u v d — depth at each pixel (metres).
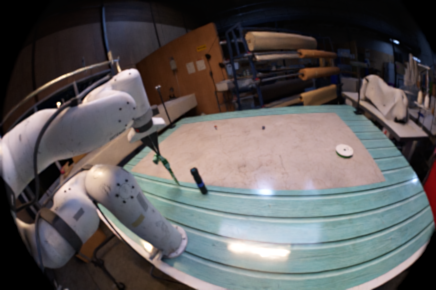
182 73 3.264
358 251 0.157
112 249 0.867
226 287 0.204
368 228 0.191
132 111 0.201
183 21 5.395
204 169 0.648
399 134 0.399
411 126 0.366
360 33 4.155
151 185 0.619
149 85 3.800
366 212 0.234
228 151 0.738
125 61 3.127
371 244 0.146
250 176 0.540
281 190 0.441
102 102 0.139
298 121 0.851
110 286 0.438
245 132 0.885
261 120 0.996
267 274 0.216
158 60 3.229
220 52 2.700
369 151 0.422
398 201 0.171
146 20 3.384
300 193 0.404
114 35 2.457
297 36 1.739
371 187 0.289
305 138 0.665
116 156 1.386
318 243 0.241
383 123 0.578
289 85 2.202
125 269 0.684
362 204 0.264
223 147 0.786
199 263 0.274
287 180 0.469
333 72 1.702
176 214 0.444
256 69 8.482
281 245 0.277
